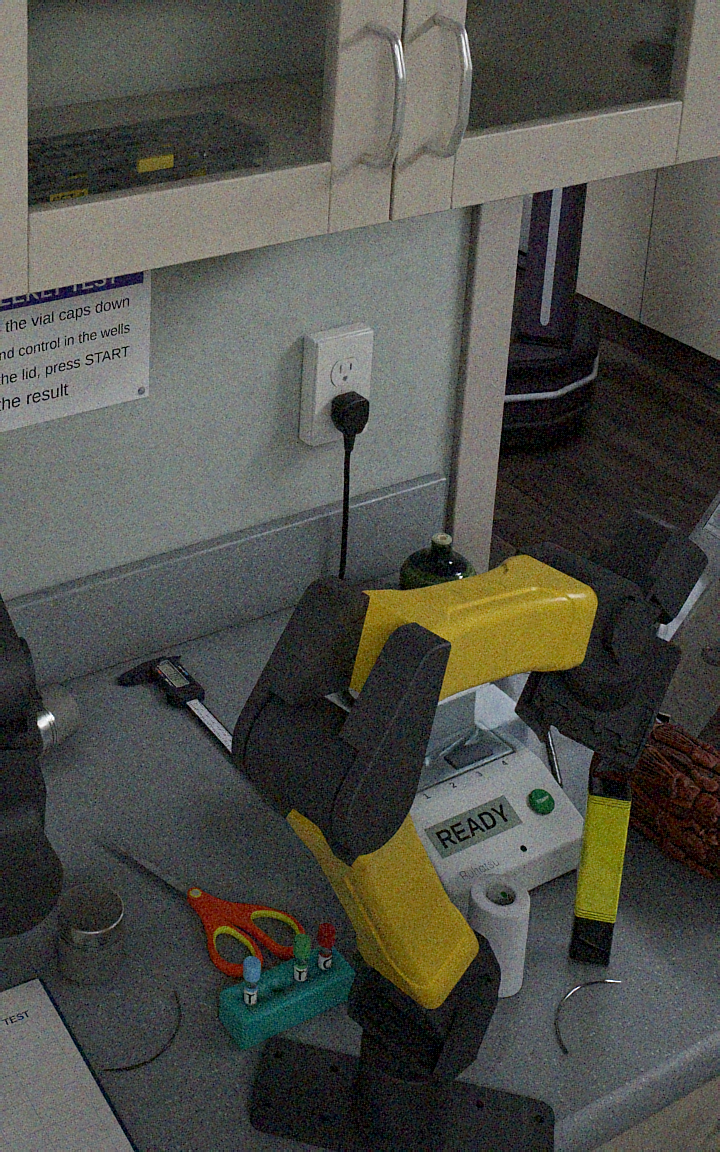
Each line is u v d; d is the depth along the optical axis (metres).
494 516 3.590
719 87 1.312
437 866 1.258
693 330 4.190
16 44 0.978
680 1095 1.148
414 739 0.901
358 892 0.957
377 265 1.634
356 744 0.887
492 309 1.715
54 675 1.539
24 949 1.234
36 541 1.511
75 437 1.501
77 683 1.549
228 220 1.095
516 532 3.527
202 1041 1.156
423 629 0.913
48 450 1.490
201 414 1.570
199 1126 1.090
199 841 1.348
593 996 1.200
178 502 1.586
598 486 3.727
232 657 1.592
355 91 1.121
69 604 1.525
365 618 0.950
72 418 1.494
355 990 1.086
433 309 1.691
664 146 1.298
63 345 1.462
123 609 1.561
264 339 1.585
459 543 1.789
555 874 1.301
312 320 1.610
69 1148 1.064
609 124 1.259
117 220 1.050
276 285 1.574
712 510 2.408
